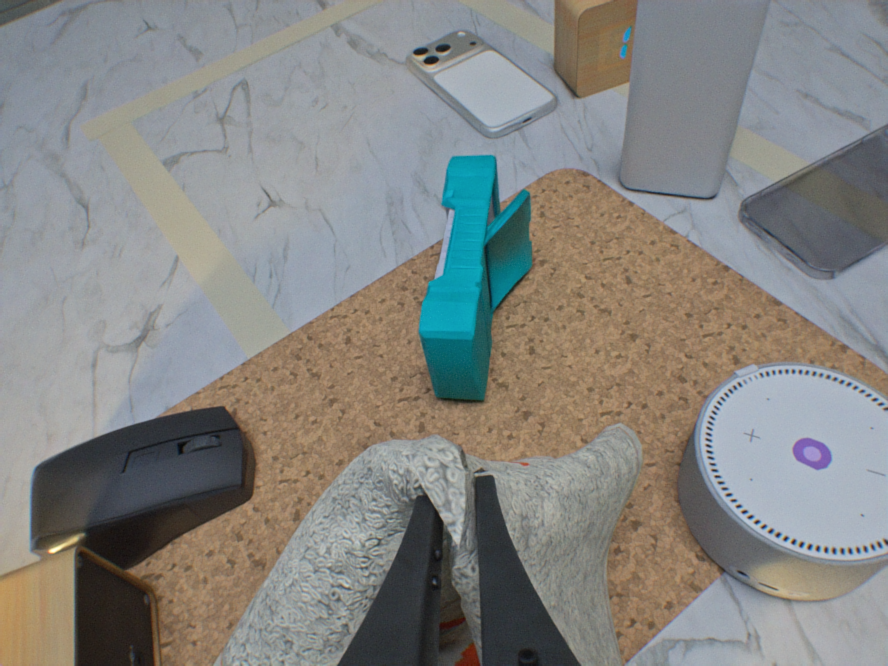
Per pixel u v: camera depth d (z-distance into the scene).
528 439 0.374
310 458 0.384
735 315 0.406
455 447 0.142
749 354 0.389
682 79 0.401
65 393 0.439
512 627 0.087
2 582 0.282
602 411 0.379
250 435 0.398
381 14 0.678
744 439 0.302
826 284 0.415
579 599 0.196
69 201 0.559
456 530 0.120
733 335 0.398
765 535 0.276
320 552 0.146
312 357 0.427
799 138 0.495
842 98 0.515
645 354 0.397
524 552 0.147
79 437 0.417
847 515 0.277
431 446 0.131
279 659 0.152
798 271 0.424
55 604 0.274
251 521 0.366
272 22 0.696
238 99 0.619
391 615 0.093
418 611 0.093
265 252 0.494
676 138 0.434
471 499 0.128
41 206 0.560
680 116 0.421
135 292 0.486
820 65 0.542
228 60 0.661
